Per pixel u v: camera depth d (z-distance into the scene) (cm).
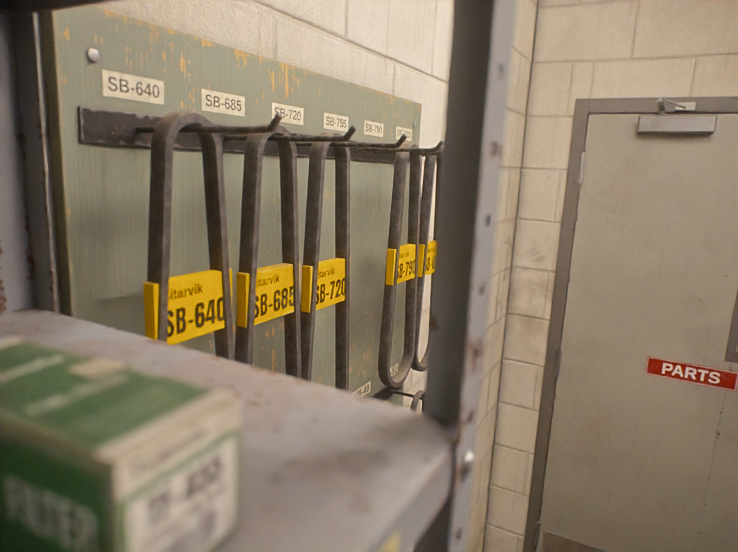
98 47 57.0
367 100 105.9
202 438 20.2
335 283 87.6
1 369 23.4
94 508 17.5
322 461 28.8
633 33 197.5
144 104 62.7
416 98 129.0
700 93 190.4
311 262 81.3
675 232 200.6
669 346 207.4
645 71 197.2
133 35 60.3
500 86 28.4
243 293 69.3
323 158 79.4
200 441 20.1
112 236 61.4
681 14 189.5
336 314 92.3
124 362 41.1
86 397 21.1
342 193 86.6
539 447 237.5
